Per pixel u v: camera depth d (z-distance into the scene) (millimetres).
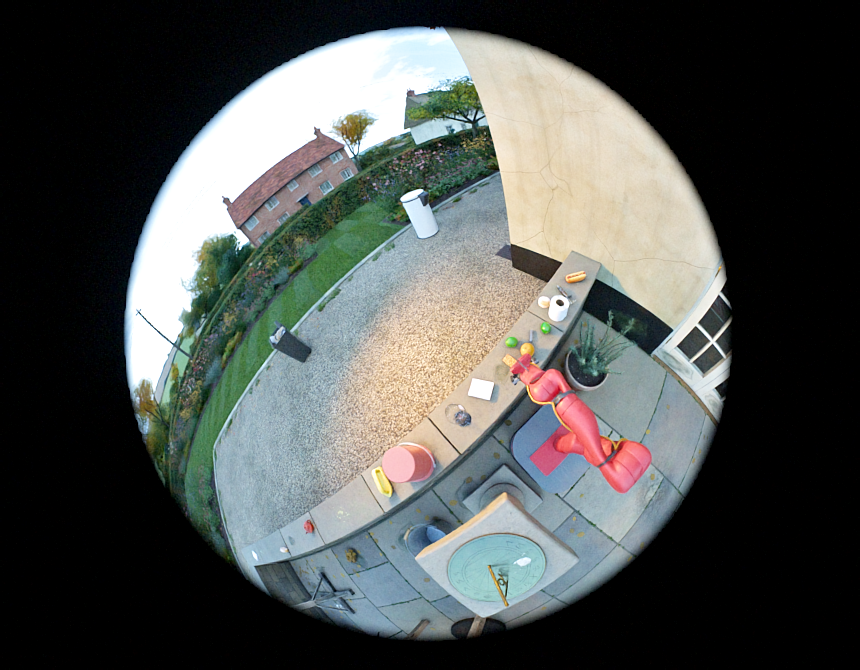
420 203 2294
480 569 254
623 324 1071
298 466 1462
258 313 4544
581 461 686
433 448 813
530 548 251
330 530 672
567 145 561
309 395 1921
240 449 1915
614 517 490
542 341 890
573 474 668
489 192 3065
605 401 983
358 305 2438
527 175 939
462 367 1476
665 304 626
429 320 1851
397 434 1363
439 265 2261
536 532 278
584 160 559
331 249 4371
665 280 556
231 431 2264
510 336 974
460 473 1140
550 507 779
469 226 2543
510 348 940
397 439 1341
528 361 619
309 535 659
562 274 1042
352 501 762
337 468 1344
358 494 780
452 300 1881
